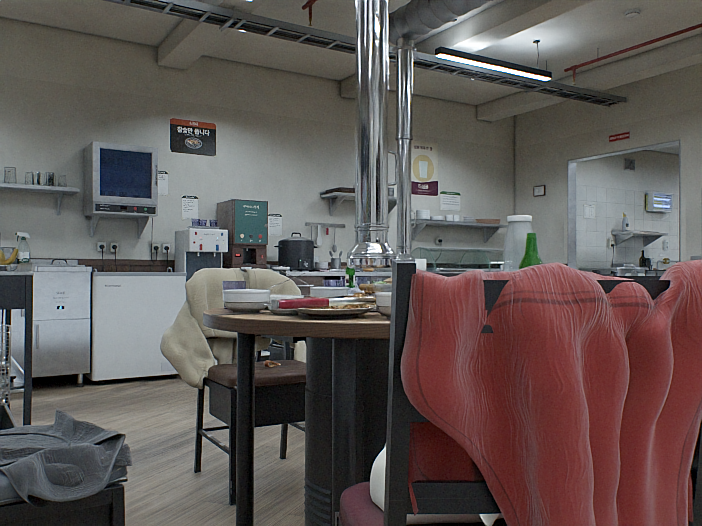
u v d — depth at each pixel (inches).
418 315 28.14
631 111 261.40
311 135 256.36
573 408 26.80
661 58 224.46
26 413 95.38
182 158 229.35
